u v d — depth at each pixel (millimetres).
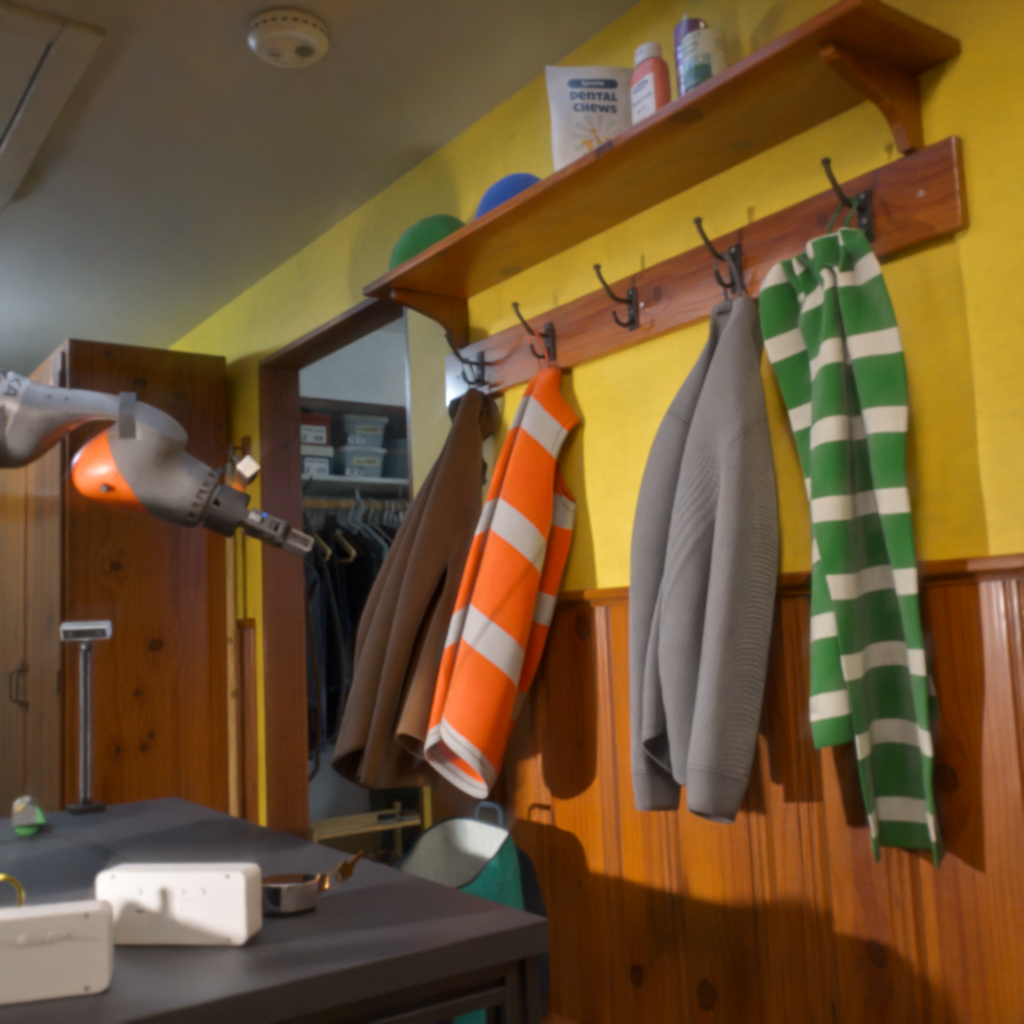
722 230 1608
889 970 1323
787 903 1454
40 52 1843
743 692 1321
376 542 4162
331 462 3978
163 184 2400
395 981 1066
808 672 1441
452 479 1962
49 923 984
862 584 1304
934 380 1313
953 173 1279
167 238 2722
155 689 2957
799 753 1446
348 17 1782
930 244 1323
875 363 1269
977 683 1239
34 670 3088
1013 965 1195
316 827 3593
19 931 977
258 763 2985
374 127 2174
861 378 1277
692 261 1631
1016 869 1195
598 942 1768
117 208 2521
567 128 1676
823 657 1273
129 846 1707
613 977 1742
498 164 2100
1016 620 1204
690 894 1601
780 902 1464
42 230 2635
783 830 1463
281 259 2909
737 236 1558
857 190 1390
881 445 1249
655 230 1728
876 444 1254
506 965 1152
